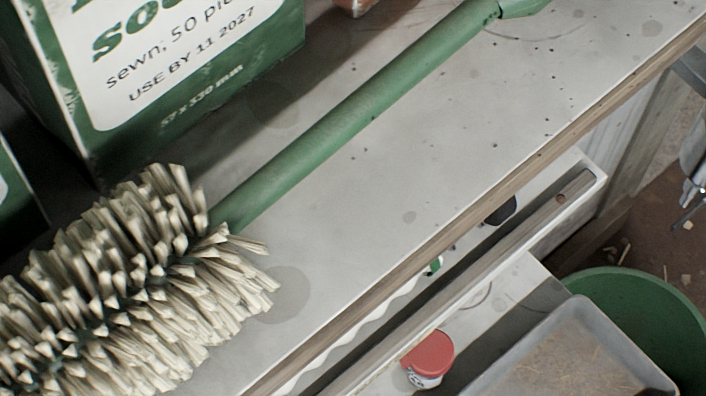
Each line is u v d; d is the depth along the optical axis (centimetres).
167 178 44.7
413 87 51.6
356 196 49.7
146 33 42.8
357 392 78.6
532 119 51.1
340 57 52.2
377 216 49.4
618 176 177.7
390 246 48.9
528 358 102.6
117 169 48.8
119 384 42.0
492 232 82.0
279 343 47.4
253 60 50.0
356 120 46.8
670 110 167.5
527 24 52.8
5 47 43.7
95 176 48.1
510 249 80.5
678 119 209.8
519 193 83.1
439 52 48.0
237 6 45.8
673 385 98.1
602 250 201.0
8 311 41.2
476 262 80.1
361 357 77.7
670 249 201.2
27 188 45.3
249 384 46.7
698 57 108.3
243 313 44.2
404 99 51.4
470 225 50.9
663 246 201.4
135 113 46.5
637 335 187.0
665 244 201.5
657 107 159.9
